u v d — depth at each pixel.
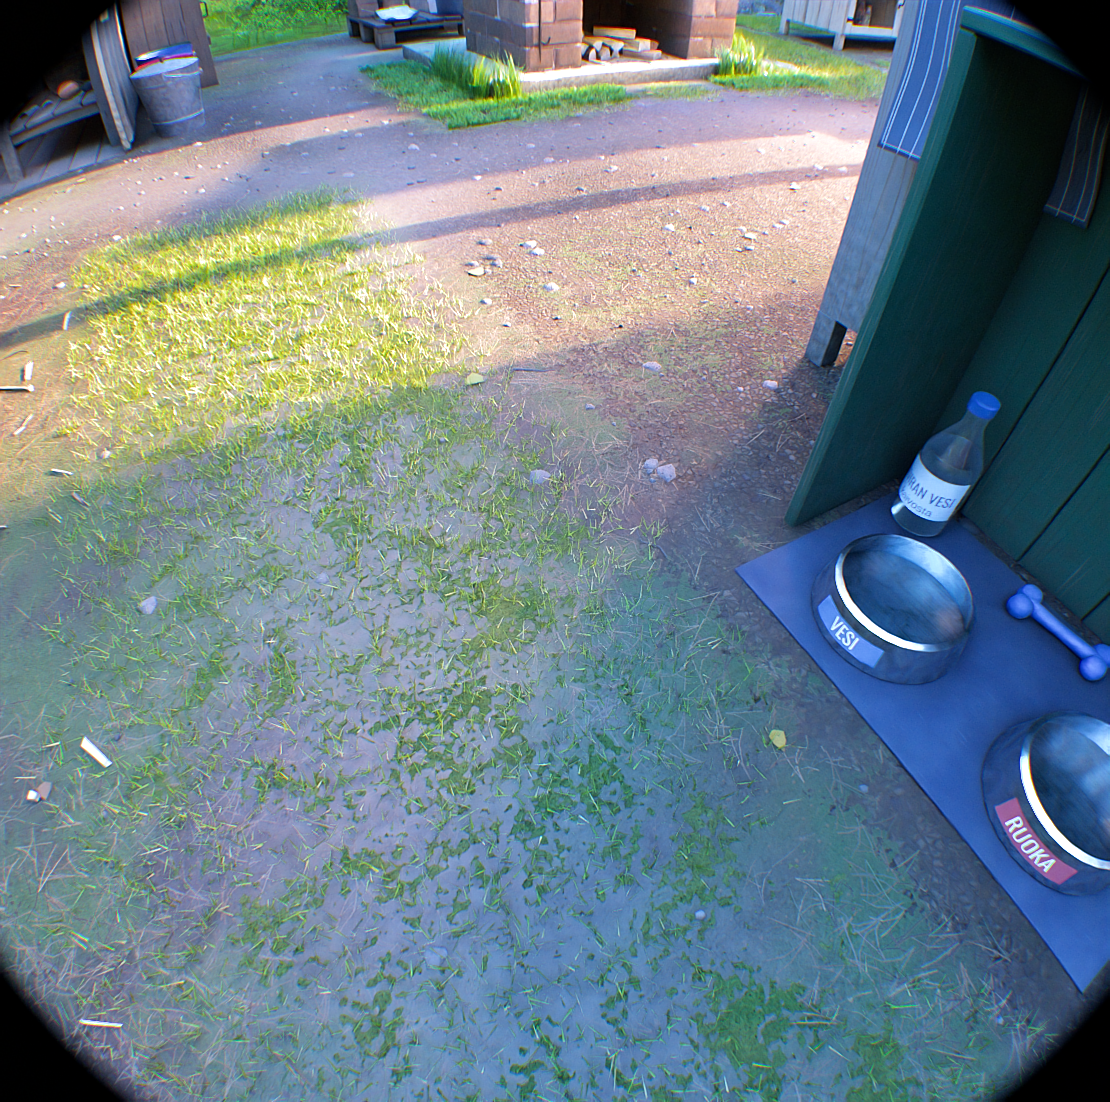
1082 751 0.629
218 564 0.816
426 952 0.530
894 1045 0.477
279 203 1.644
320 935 0.537
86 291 1.345
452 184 1.707
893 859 0.583
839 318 1.036
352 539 0.847
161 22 2.461
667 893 0.568
